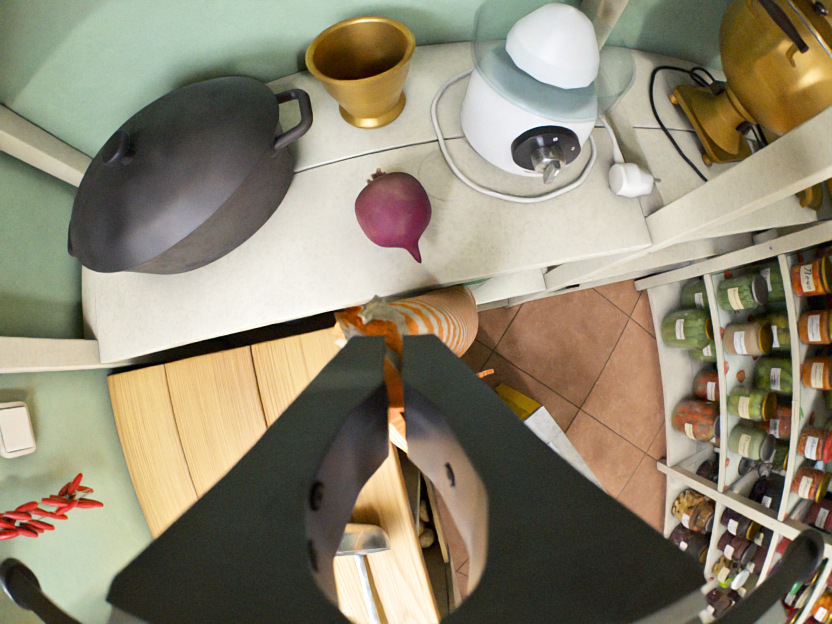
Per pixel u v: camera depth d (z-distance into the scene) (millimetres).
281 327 789
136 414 413
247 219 327
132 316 371
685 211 290
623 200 368
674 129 377
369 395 72
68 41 141
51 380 295
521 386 1243
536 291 785
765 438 624
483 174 373
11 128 160
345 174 376
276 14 276
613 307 1254
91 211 238
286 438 60
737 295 712
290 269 370
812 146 103
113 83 254
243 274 371
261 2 250
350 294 367
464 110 340
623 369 1237
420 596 389
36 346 246
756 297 645
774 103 183
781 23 85
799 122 167
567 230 367
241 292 370
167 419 412
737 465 771
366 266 368
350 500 70
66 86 200
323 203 374
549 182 317
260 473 52
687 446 1110
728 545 685
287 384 412
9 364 193
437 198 372
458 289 558
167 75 296
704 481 888
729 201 221
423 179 373
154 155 233
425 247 368
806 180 123
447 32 369
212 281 371
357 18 280
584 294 1260
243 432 409
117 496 362
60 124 249
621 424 1223
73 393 336
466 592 1187
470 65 384
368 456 77
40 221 288
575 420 1229
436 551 1063
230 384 413
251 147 258
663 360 1137
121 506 362
